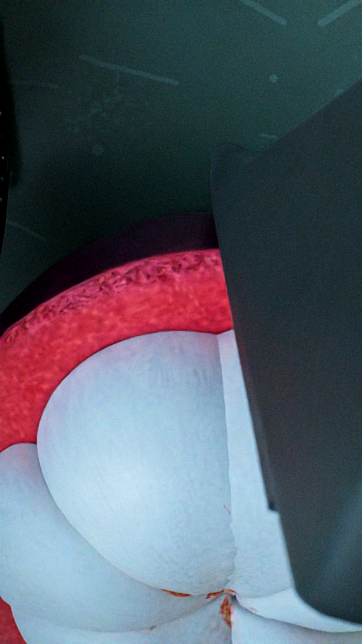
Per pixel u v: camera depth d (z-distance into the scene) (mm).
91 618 86
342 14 110
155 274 87
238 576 88
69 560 84
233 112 112
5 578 87
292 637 92
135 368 85
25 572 85
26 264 114
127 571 84
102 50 105
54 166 110
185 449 82
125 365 86
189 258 87
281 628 92
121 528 82
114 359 87
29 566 85
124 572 85
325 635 94
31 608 87
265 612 92
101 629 87
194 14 106
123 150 111
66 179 111
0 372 87
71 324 87
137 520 81
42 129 108
